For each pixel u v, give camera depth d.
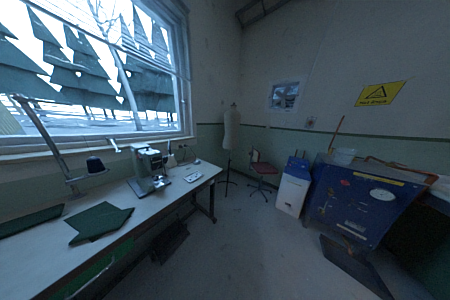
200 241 1.077
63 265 0.410
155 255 0.927
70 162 0.688
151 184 0.682
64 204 0.616
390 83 1.102
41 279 0.390
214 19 1.277
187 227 1.194
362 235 1.034
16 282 0.393
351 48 1.180
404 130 1.115
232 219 1.313
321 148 1.443
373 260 1.136
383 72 1.112
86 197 0.663
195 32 1.118
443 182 0.904
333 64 1.254
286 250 1.074
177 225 1.126
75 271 0.404
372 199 0.945
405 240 1.121
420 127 1.080
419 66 1.038
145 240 1.079
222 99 1.694
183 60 1.026
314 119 1.360
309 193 1.317
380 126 1.170
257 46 1.650
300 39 1.369
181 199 0.687
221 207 1.468
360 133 1.241
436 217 0.993
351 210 1.028
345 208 1.046
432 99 1.037
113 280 0.842
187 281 0.853
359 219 1.016
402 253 1.129
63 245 0.459
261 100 1.764
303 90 1.430
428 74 1.028
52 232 0.503
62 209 0.589
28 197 0.640
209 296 0.801
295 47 1.405
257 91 1.773
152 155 0.597
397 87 1.090
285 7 1.409
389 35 1.079
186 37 1.033
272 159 1.860
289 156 1.613
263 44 1.600
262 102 1.761
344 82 1.233
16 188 0.614
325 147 1.419
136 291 0.824
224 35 1.449
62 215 0.567
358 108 1.215
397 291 0.993
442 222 0.967
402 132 1.122
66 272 0.395
